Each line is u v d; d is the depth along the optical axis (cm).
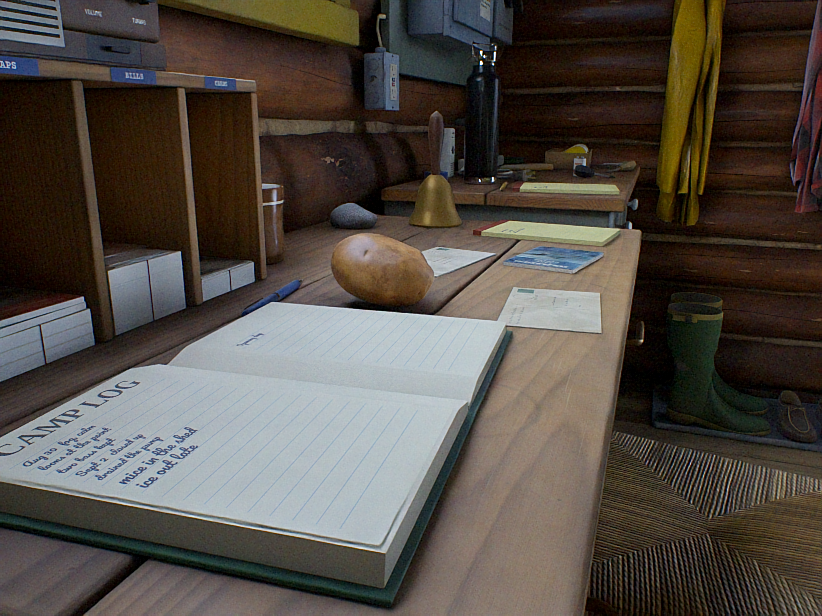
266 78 99.0
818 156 192.9
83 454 31.6
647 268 232.1
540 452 35.9
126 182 62.4
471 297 67.3
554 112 228.3
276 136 110.1
